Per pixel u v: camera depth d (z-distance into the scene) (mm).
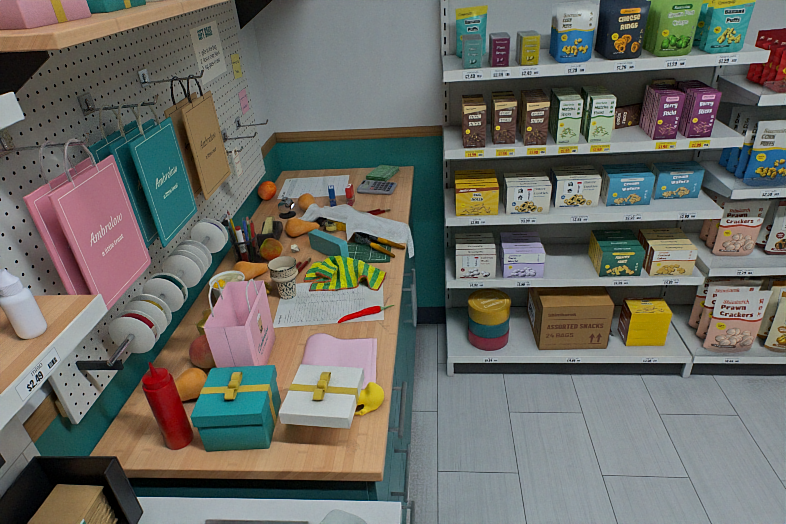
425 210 2516
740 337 2247
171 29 1409
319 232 1729
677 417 2202
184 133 1302
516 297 2662
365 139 2358
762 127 1894
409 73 2199
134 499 937
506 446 2130
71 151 1021
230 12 1808
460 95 2170
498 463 2064
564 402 2308
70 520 854
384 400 1158
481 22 1962
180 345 1373
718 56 1744
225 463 1045
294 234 1817
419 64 2178
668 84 1956
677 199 2123
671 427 2160
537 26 2019
